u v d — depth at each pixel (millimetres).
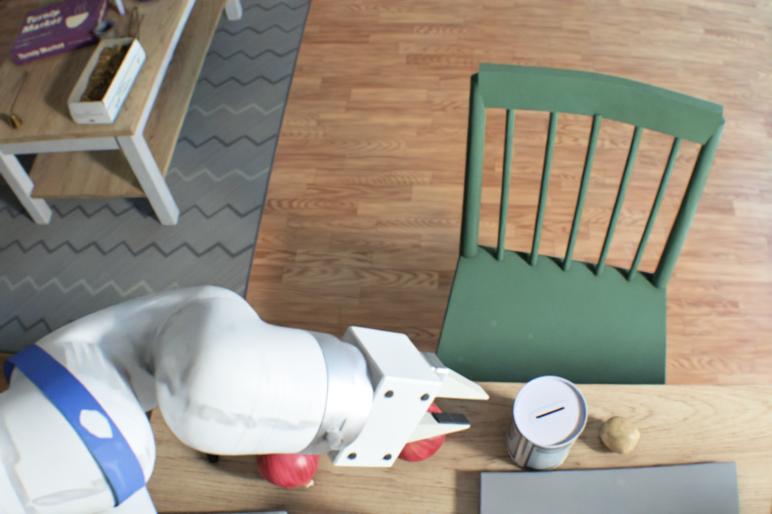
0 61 2514
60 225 2036
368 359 451
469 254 1336
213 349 382
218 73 2303
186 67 2125
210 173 2082
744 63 2200
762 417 844
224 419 381
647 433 853
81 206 2065
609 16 2338
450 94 2177
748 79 2159
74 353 389
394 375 443
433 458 862
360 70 2259
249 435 394
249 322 419
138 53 1678
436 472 853
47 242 2008
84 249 1982
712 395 868
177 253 1947
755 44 2251
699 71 2183
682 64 2202
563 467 842
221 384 377
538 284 1307
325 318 1820
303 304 1844
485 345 1255
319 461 871
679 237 1166
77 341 402
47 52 1767
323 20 2406
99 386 369
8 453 331
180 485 864
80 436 345
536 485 812
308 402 408
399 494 843
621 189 1137
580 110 1045
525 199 1959
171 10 1820
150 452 374
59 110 1661
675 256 1206
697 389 875
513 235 1903
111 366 399
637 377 1199
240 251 1934
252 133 2148
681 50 2238
